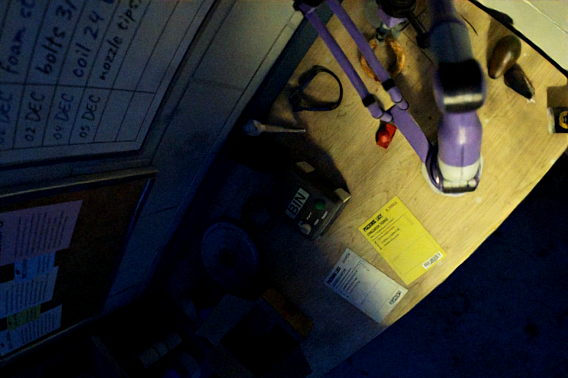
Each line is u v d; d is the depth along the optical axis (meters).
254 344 1.074
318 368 0.985
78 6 0.315
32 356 0.748
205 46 0.572
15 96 0.324
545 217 1.303
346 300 0.901
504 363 1.473
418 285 0.800
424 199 0.763
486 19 0.617
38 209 0.474
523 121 0.624
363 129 0.803
